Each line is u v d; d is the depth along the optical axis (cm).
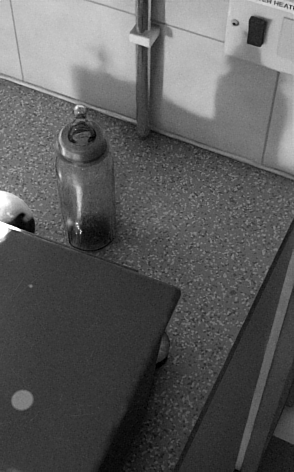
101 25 84.2
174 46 81.7
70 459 52.2
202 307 78.9
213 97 84.6
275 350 119.0
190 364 75.4
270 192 87.0
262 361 122.2
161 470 69.7
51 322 58.1
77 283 59.9
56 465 52.0
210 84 83.4
